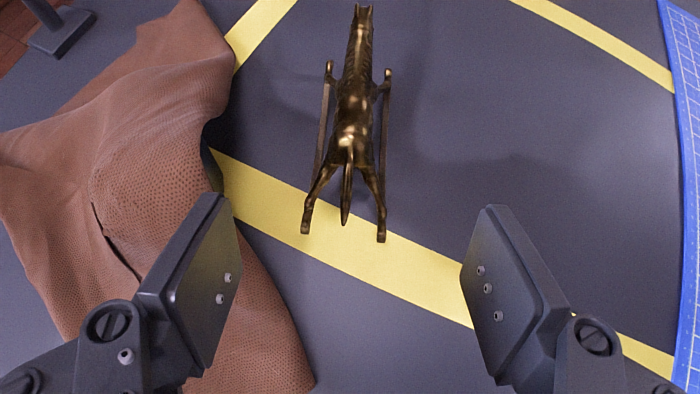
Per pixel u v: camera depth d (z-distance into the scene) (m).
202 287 0.070
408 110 0.234
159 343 0.053
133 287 0.171
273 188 0.211
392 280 0.193
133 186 0.132
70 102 0.231
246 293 0.162
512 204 0.212
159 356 0.054
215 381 0.167
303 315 0.185
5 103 0.233
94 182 0.135
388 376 0.174
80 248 0.189
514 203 0.212
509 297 0.068
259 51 0.250
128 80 0.187
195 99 0.174
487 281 0.081
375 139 0.225
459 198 0.212
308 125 0.227
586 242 0.204
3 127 0.224
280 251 0.198
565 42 0.272
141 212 0.133
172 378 0.058
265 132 0.225
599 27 0.286
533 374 0.058
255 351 0.171
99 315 0.052
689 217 0.209
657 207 0.215
